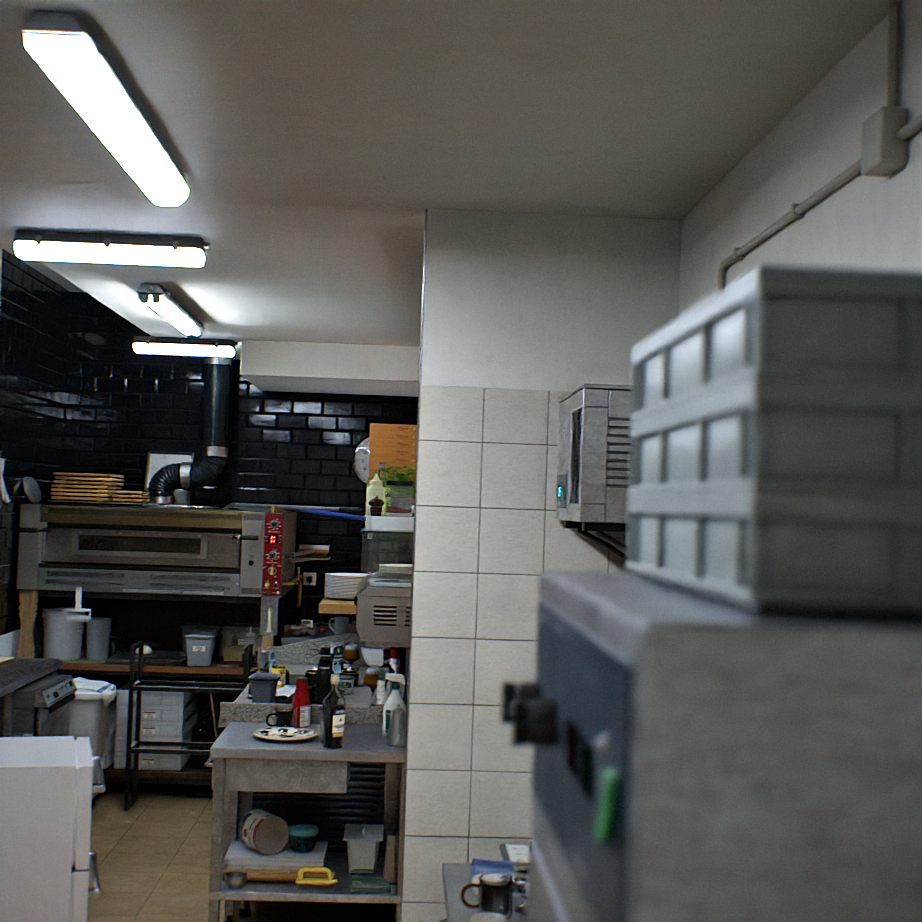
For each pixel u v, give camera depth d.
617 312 4.143
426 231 4.124
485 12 2.464
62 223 4.551
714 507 0.827
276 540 7.844
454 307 4.119
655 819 0.682
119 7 2.501
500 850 3.926
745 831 0.684
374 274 5.364
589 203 3.982
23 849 4.693
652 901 0.680
